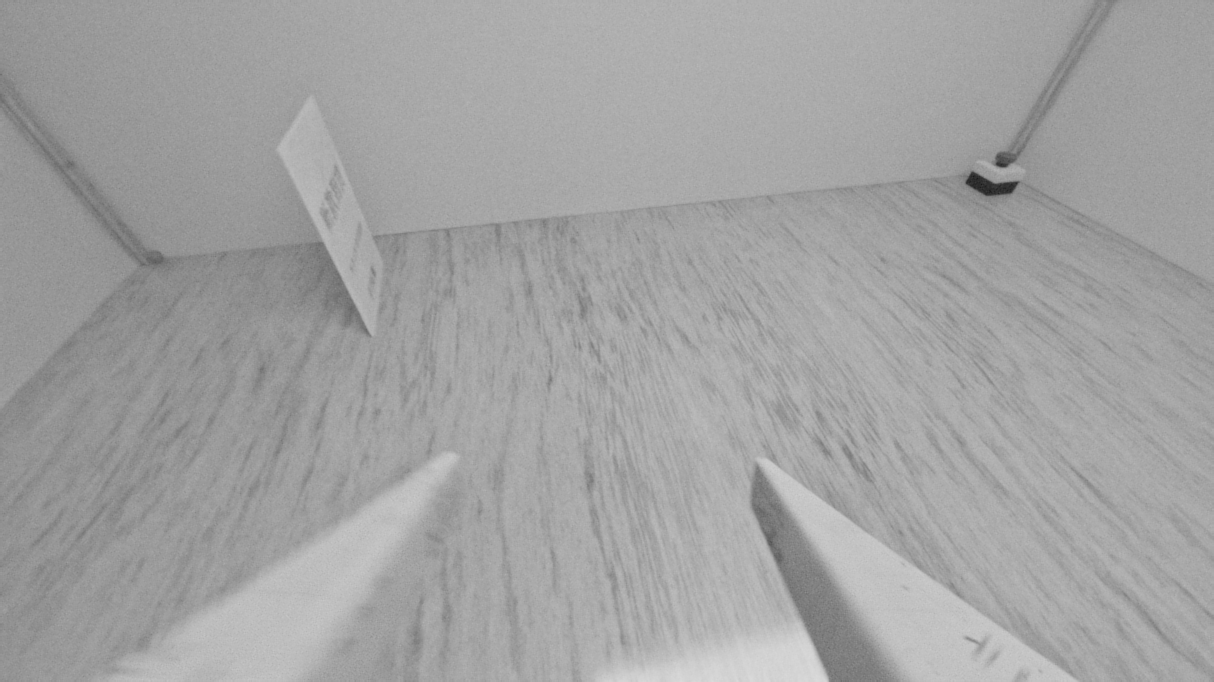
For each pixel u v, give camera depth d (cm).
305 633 6.9
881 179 108.3
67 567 48.1
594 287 81.5
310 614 7.2
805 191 106.6
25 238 69.1
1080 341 70.6
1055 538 49.2
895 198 104.0
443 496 11.7
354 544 8.9
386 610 8.7
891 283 81.5
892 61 90.0
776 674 40.9
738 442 58.2
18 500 53.5
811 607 9.2
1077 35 92.9
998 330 72.5
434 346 71.2
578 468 55.8
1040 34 91.8
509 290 81.1
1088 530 49.8
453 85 78.8
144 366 68.7
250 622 7.0
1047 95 99.5
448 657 42.1
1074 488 53.3
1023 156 107.9
